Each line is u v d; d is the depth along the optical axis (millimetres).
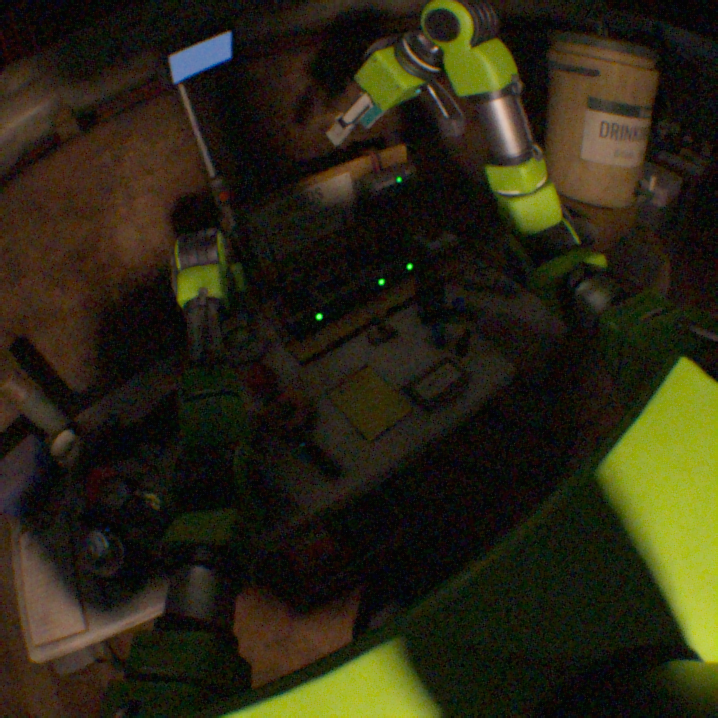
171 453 696
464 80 302
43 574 498
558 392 1426
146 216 1144
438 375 713
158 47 391
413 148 1609
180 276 425
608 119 639
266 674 890
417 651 80
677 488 93
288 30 1278
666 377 123
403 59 321
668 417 111
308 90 1261
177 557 245
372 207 932
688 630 60
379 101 373
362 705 70
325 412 715
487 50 269
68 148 851
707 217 1823
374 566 1135
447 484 1300
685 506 88
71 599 466
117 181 1020
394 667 78
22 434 1109
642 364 226
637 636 66
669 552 80
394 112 1473
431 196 1738
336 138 489
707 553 74
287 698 73
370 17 1411
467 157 1782
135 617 462
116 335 1247
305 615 1037
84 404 1239
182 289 416
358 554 1160
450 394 679
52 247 968
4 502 547
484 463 1328
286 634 993
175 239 1251
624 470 103
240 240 804
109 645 925
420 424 666
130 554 494
